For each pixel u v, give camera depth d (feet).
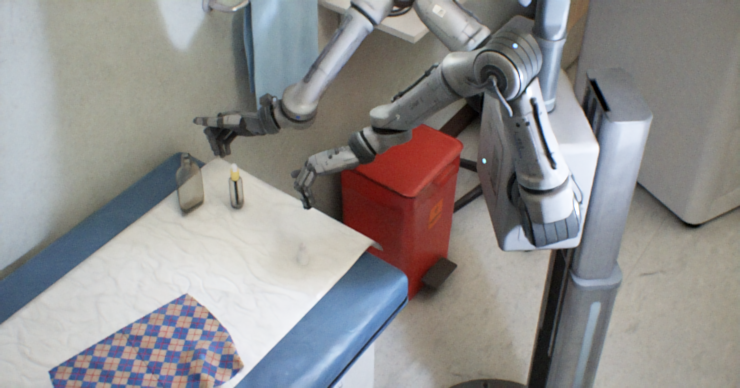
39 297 5.780
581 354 6.634
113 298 5.787
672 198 10.494
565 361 6.694
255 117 6.270
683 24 9.573
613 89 5.687
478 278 9.825
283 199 6.508
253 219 6.369
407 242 8.957
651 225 10.521
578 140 5.382
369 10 6.204
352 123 9.344
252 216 6.391
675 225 10.529
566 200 5.043
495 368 8.912
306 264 6.049
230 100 7.462
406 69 9.929
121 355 5.436
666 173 10.463
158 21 6.422
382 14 6.248
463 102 11.609
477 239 10.284
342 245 6.165
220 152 6.391
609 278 6.245
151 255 6.083
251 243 6.189
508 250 5.791
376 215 9.000
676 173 10.316
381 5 6.228
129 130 6.577
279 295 5.836
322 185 9.285
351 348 5.627
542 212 5.056
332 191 9.513
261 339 5.560
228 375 5.341
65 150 6.120
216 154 6.345
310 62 7.765
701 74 9.550
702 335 9.285
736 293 9.738
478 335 9.224
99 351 5.455
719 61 9.282
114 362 5.395
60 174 6.162
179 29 6.635
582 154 5.369
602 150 5.615
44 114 5.853
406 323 9.324
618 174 5.678
